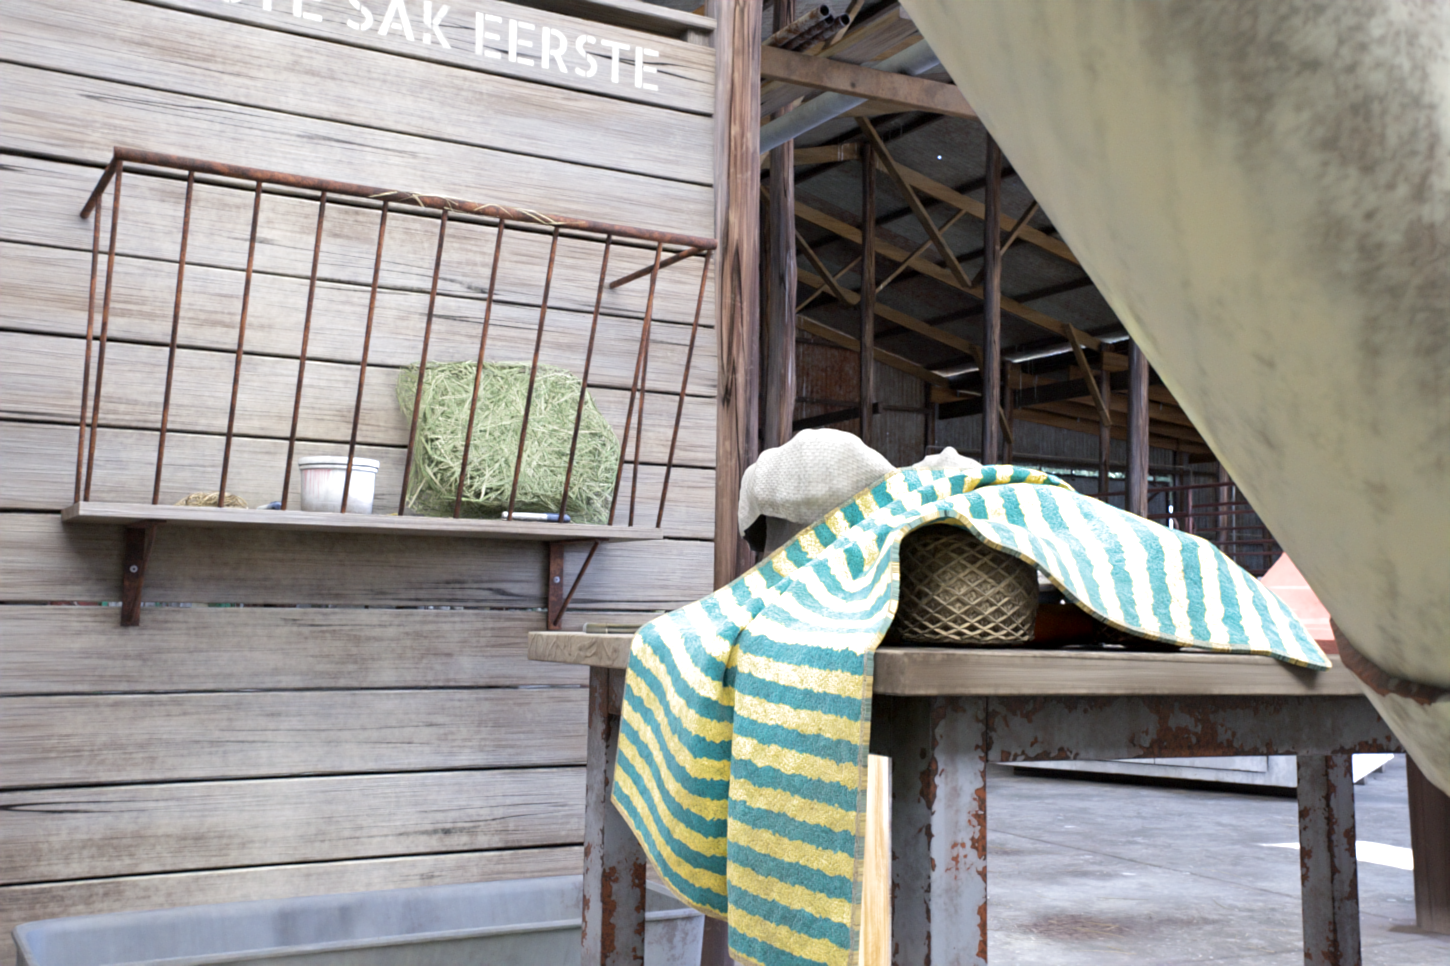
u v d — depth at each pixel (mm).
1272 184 359
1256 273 371
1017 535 948
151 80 2854
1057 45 359
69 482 2735
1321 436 391
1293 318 374
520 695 3097
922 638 954
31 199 2743
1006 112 385
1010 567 946
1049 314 18741
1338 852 1645
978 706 895
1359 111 353
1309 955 1657
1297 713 1016
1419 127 357
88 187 2788
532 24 3223
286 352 2929
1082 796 7369
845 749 869
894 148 15336
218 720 2821
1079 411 21909
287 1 2984
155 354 2818
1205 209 367
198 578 2823
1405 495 390
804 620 961
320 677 2913
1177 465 23957
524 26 3213
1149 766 7708
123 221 2811
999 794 7352
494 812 3054
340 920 2828
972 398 21197
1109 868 5257
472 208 2647
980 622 938
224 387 2870
